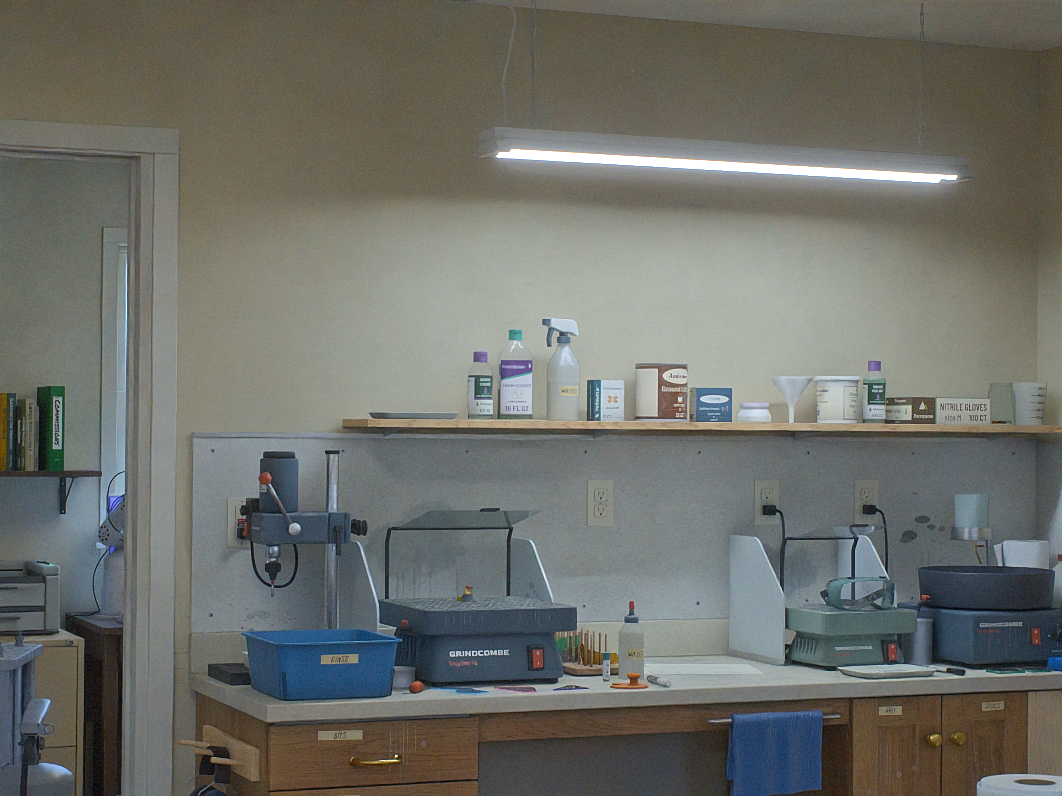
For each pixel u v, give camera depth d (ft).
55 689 24.539
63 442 25.764
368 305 17.437
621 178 18.271
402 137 17.555
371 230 17.451
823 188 18.988
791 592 18.806
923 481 19.309
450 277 17.698
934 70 19.416
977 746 17.125
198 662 16.827
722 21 18.506
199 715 16.697
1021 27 18.674
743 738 16.209
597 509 18.115
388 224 17.505
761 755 16.241
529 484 17.911
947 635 17.797
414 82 17.597
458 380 17.716
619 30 18.275
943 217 19.438
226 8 17.025
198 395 16.917
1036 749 17.320
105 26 16.673
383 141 17.495
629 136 16.490
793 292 18.869
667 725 16.189
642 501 18.290
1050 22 18.438
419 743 15.400
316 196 17.284
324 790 15.138
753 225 18.730
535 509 17.929
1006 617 17.627
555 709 15.716
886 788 16.822
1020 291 19.734
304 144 17.251
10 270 26.453
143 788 16.734
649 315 18.357
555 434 17.994
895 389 19.240
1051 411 19.593
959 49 19.515
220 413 16.981
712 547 18.529
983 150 19.600
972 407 18.954
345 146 17.376
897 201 19.264
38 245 26.580
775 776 16.316
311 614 17.213
